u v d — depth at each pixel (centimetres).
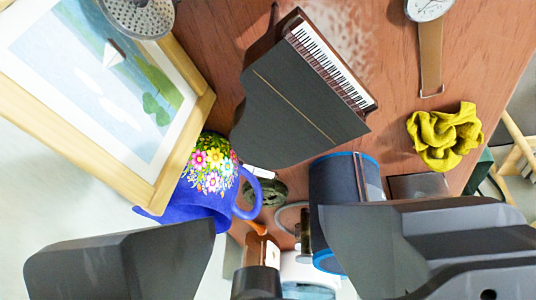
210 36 28.7
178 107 29.8
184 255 11.2
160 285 9.4
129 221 41.2
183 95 30.5
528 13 24.0
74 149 20.0
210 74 32.4
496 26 25.1
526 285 5.7
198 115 31.3
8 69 17.5
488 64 28.1
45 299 7.9
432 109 33.2
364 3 24.7
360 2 24.7
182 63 29.4
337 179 38.4
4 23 17.3
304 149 28.1
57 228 30.8
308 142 27.2
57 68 19.8
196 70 31.3
